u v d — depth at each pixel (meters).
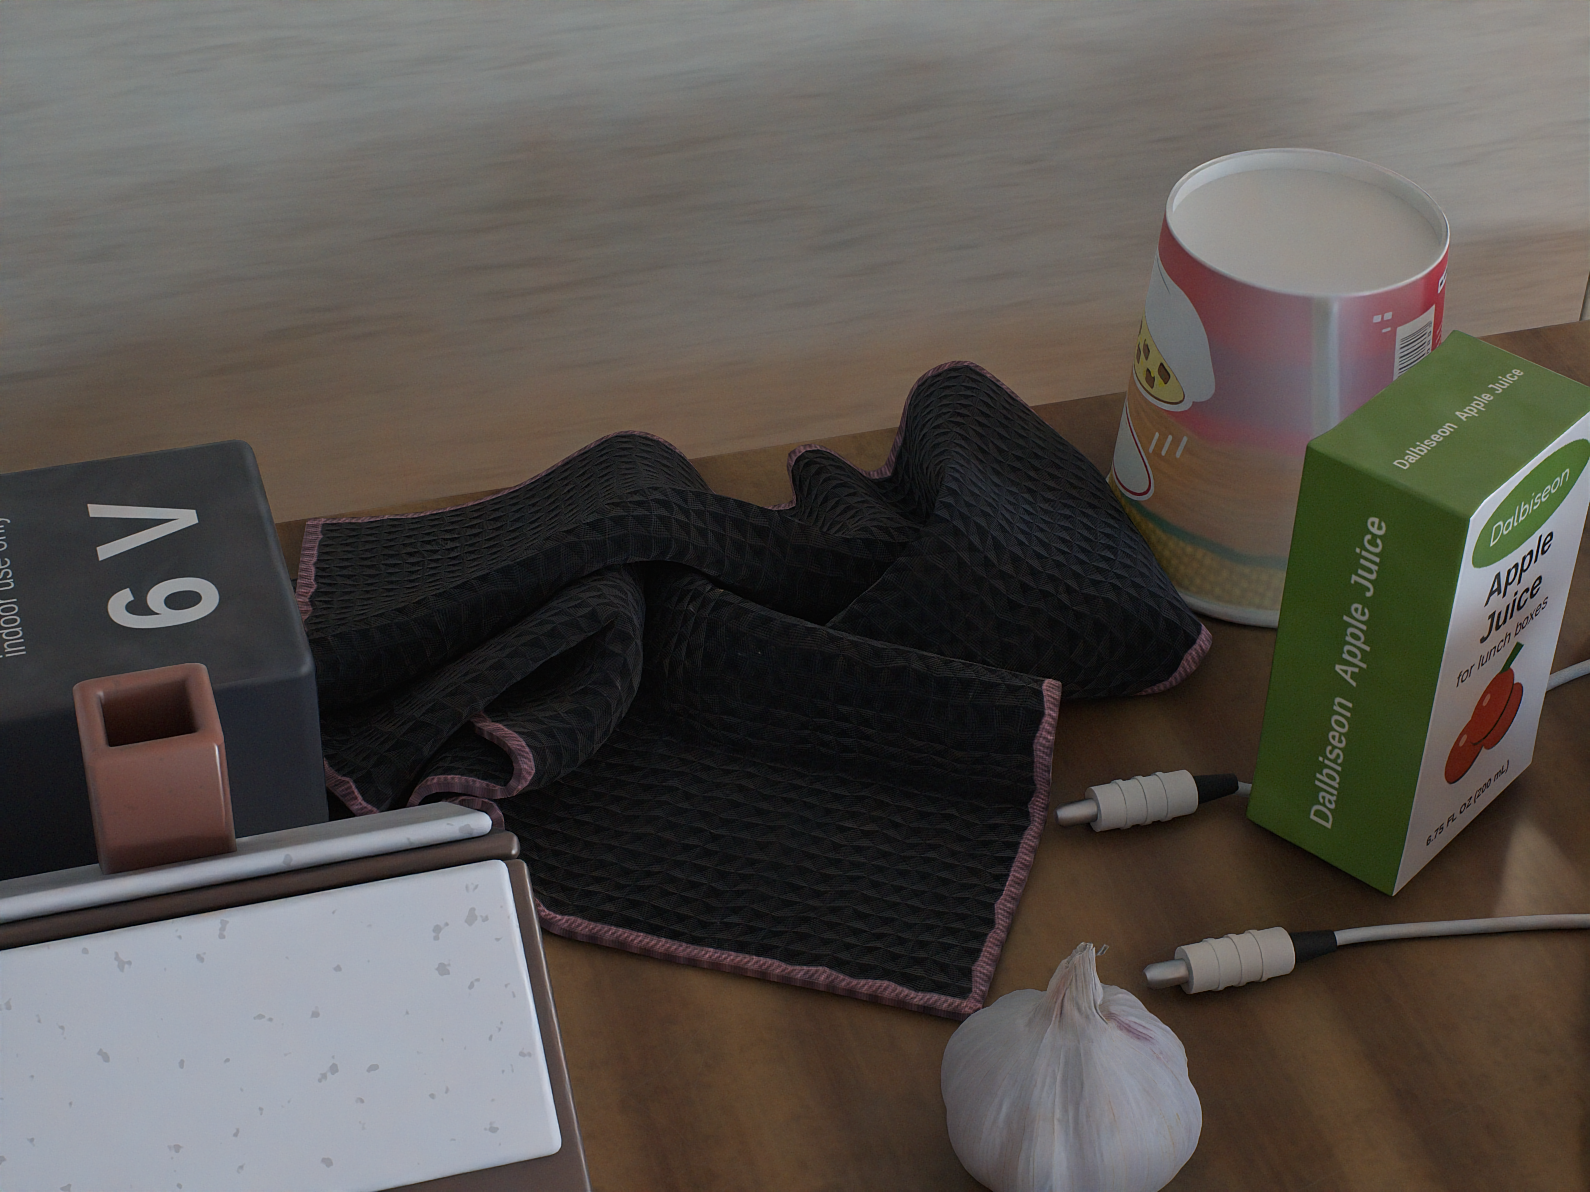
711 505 0.730
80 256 0.800
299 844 0.503
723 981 0.665
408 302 0.838
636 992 0.662
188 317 0.820
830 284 0.876
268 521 0.668
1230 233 0.746
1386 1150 0.632
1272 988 0.668
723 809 0.704
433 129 0.808
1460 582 0.633
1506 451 0.640
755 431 0.899
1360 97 0.891
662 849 0.693
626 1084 0.641
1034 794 0.707
